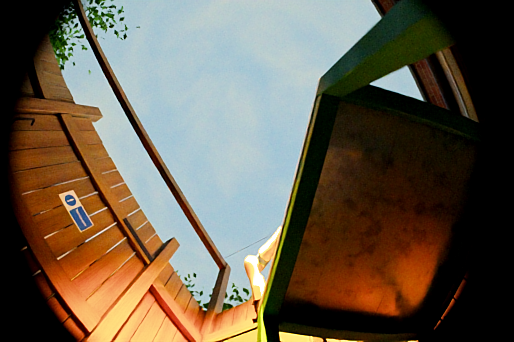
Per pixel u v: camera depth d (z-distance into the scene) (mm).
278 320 349
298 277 367
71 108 1161
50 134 964
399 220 345
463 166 326
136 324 945
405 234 347
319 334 349
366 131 328
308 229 354
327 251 358
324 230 353
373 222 347
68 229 835
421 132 324
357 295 367
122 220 1139
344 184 341
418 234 346
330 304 372
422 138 325
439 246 347
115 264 972
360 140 331
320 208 348
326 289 368
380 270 358
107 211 1100
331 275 364
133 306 908
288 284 339
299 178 320
